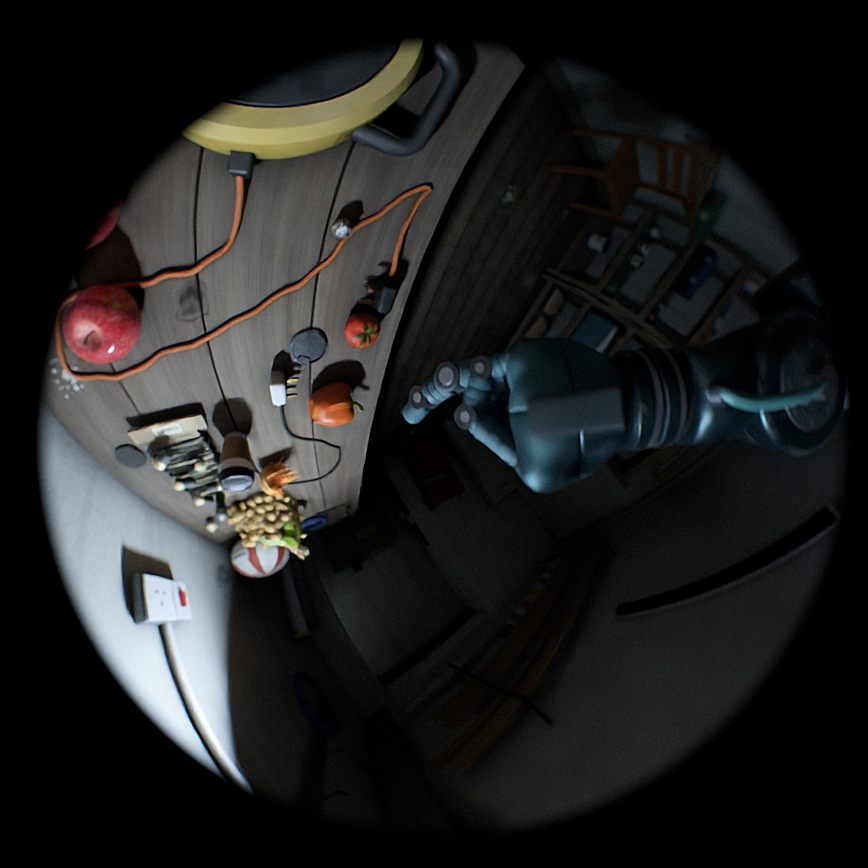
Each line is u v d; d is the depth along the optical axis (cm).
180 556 22.6
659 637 39.4
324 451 46.9
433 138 9.5
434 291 110.5
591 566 112.5
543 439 7.9
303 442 40.2
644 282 104.4
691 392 5.4
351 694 66.7
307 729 19.9
